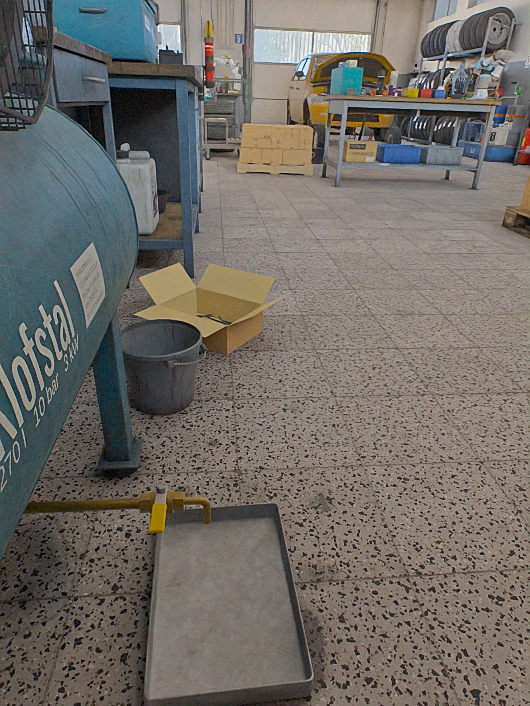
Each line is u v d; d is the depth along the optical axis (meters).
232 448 1.177
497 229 3.411
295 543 0.930
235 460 1.138
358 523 0.980
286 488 1.061
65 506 0.683
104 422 1.009
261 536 0.937
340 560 0.899
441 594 0.843
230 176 5.318
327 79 8.658
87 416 1.274
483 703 0.691
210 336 1.606
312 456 1.160
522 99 7.999
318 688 0.701
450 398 1.411
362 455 1.170
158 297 1.707
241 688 0.657
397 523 0.983
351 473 1.111
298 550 0.916
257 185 4.819
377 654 0.747
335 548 0.923
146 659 0.687
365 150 4.995
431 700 0.692
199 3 11.344
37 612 0.790
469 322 1.916
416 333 1.807
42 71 1.118
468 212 3.931
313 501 1.030
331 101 5.046
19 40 0.590
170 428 1.240
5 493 0.370
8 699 0.676
